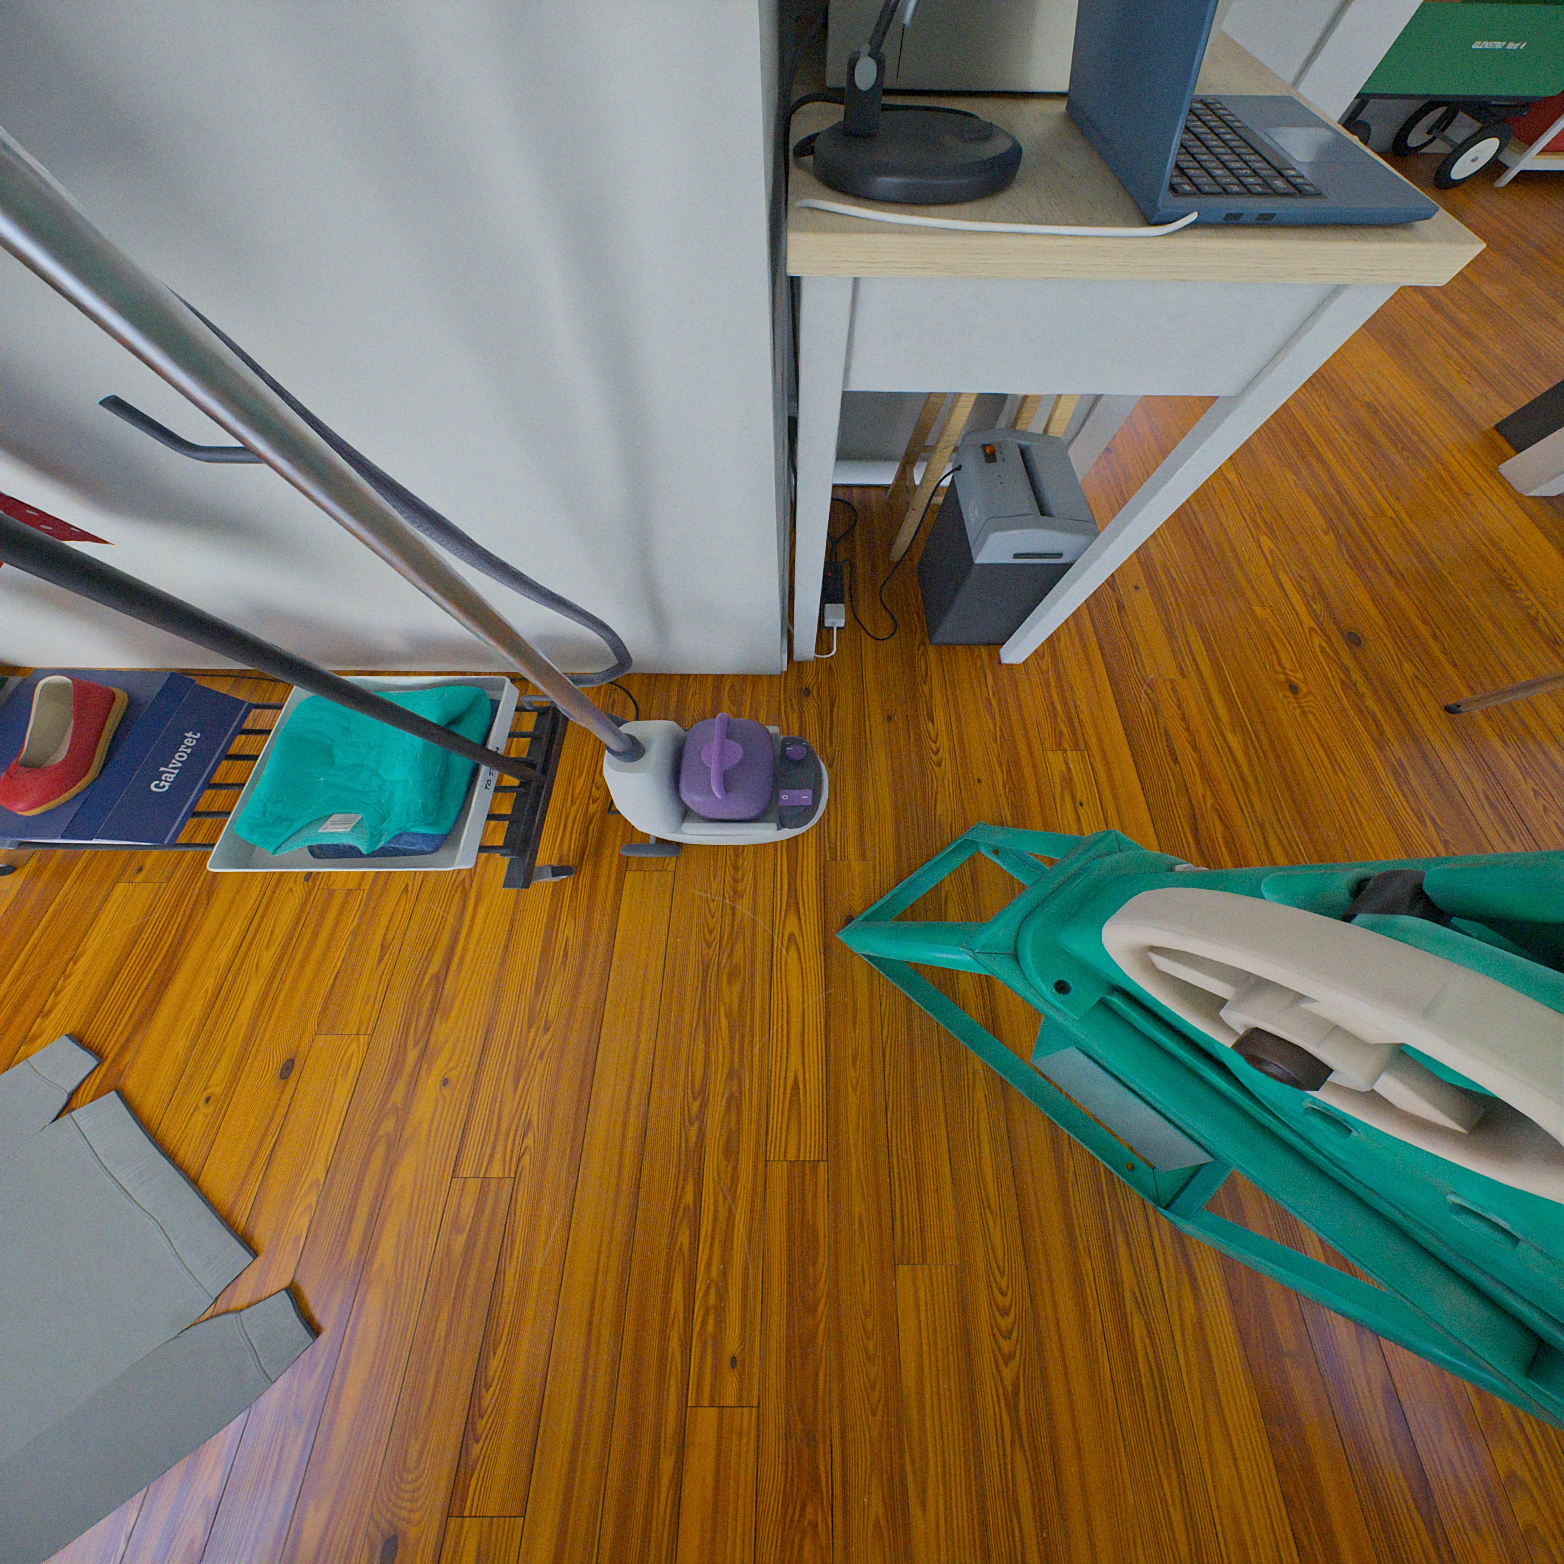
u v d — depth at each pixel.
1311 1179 0.375
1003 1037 0.784
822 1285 0.659
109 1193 0.688
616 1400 0.613
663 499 0.596
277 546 0.683
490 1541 0.566
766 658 0.996
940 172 0.374
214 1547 0.562
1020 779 0.971
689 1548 0.565
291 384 0.464
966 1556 0.564
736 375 0.452
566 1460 0.592
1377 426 1.459
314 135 0.311
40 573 0.277
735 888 0.877
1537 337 1.675
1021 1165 0.715
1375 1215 0.366
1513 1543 0.572
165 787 0.717
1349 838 0.927
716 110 0.299
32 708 0.637
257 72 0.287
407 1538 0.566
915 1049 0.775
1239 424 0.533
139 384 0.465
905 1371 0.626
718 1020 0.790
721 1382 0.621
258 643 0.380
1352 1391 0.622
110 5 0.265
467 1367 0.624
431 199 0.339
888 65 0.478
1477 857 0.213
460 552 0.419
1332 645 1.117
